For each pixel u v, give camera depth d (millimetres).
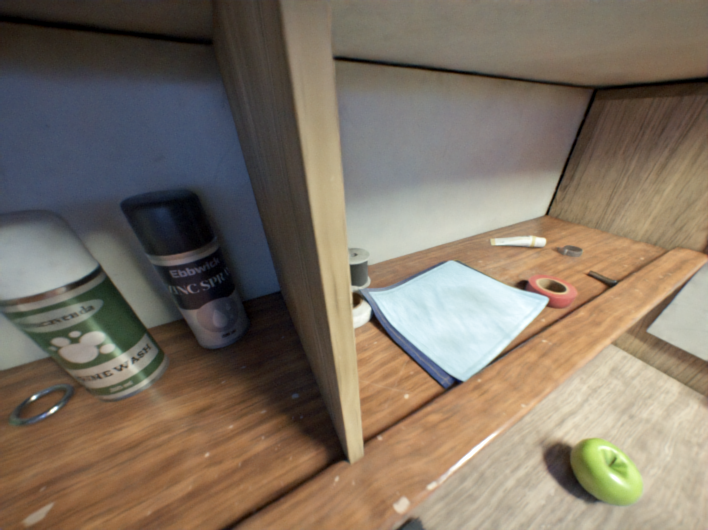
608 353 606
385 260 462
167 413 220
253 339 294
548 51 261
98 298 195
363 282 380
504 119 444
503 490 381
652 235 517
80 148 214
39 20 180
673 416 477
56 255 171
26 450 195
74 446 197
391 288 376
